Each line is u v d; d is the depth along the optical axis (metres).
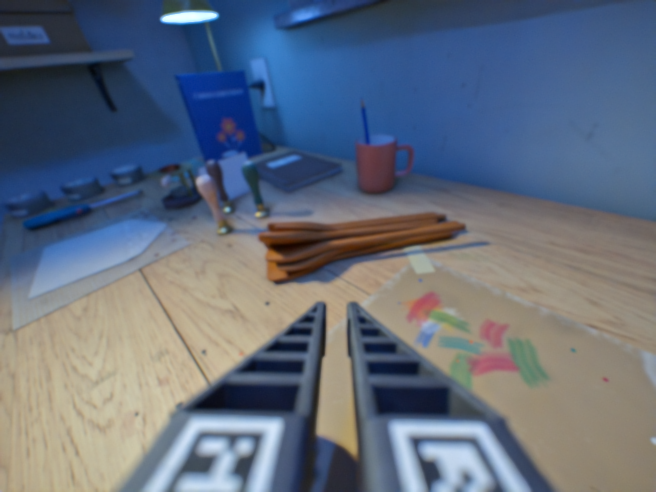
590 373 0.196
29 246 0.461
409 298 0.274
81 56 0.691
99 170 0.945
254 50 0.742
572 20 0.316
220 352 0.245
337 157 0.709
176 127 1.060
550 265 0.292
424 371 0.074
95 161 0.930
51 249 0.438
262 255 0.365
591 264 0.287
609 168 0.353
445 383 0.065
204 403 0.061
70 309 0.316
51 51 0.666
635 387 0.186
